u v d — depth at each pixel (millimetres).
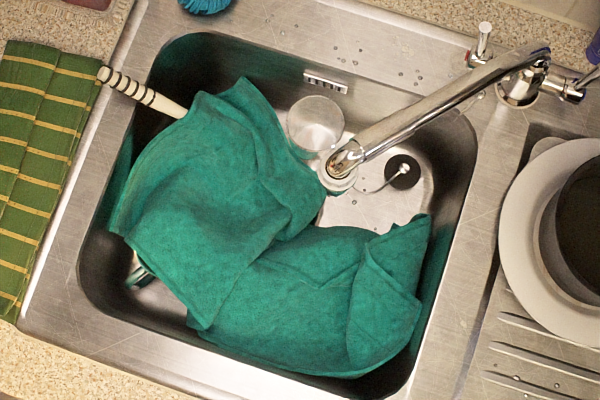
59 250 940
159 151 1028
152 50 990
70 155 957
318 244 1013
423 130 1055
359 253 1011
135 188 1032
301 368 973
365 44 988
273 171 1077
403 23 992
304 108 1111
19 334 922
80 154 962
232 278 967
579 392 906
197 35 1003
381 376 1011
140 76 983
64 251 940
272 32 993
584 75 887
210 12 985
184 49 1023
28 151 958
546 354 915
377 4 1001
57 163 950
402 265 1008
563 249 841
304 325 1009
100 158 962
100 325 921
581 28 993
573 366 911
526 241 923
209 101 1056
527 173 937
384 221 1093
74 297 928
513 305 927
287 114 1123
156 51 989
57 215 947
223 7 981
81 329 921
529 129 964
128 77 951
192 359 913
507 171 954
